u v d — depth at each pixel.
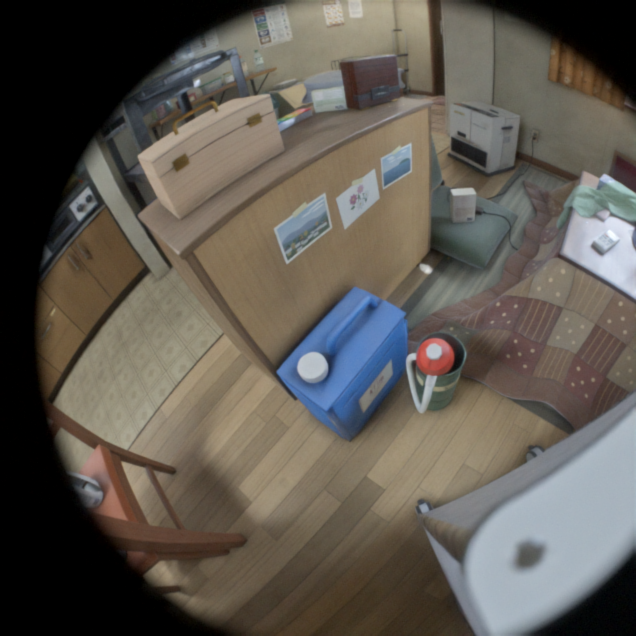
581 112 1.248
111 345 1.272
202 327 1.256
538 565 0.058
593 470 0.072
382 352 0.783
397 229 0.964
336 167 0.612
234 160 0.493
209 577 0.659
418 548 0.727
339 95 0.683
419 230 1.096
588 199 0.940
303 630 0.564
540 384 0.948
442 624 0.559
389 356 0.842
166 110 1.261
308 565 0.712
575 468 0.074
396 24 2.277
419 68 2.742
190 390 1.083
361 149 0.639
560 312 0.881
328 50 2.029
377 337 0.771
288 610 0.611
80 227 0.959
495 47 1.237
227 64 1.452
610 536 0.057
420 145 0.817
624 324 0.743
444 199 1.388
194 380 1.107
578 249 0.797
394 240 0.984
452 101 1.840
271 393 1.053
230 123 0.433
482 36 1.218
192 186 0.453
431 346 0.498
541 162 1.772
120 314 1.399
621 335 0.770
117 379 1.140
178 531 0.486
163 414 1.026
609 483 0.068
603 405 0.859
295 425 0.981
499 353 1.031
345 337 0.779
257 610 0.601
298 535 0.771
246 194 0.479
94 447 0.516
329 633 0.560
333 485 0.862
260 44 1.513
